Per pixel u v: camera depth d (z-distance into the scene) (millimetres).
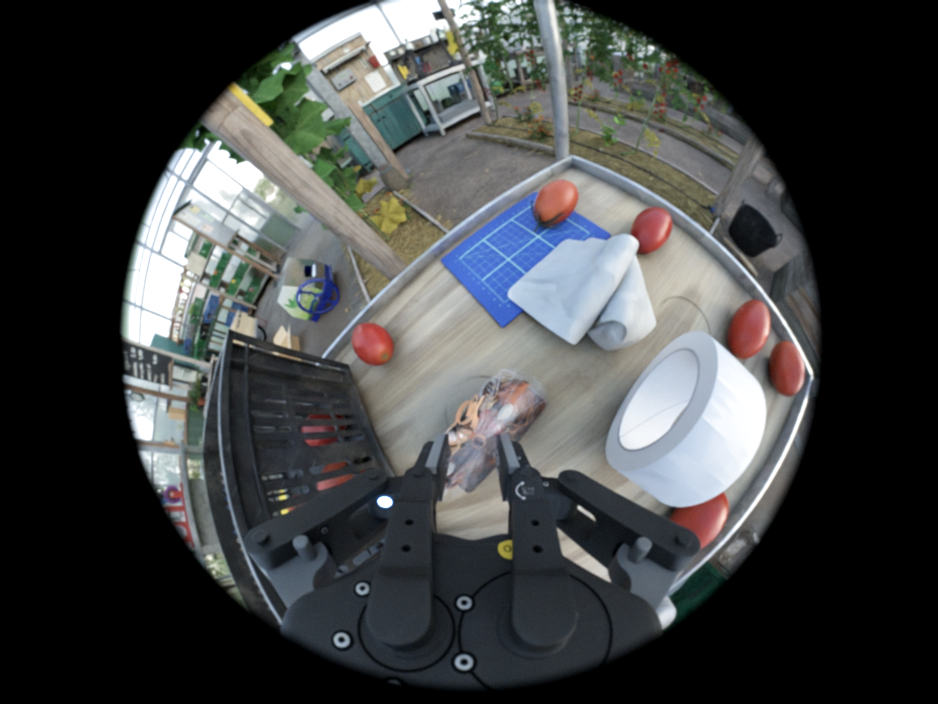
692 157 707
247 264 1903
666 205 158
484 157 1346
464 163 1397
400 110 1604
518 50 1180
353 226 412
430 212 1224
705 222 572
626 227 187
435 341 224
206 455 122
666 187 690
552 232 214
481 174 1260
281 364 153
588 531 50
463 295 230
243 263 1979
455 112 1660
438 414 199
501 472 88
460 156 1473
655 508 103
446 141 1735
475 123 1746
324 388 191
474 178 1267
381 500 60
